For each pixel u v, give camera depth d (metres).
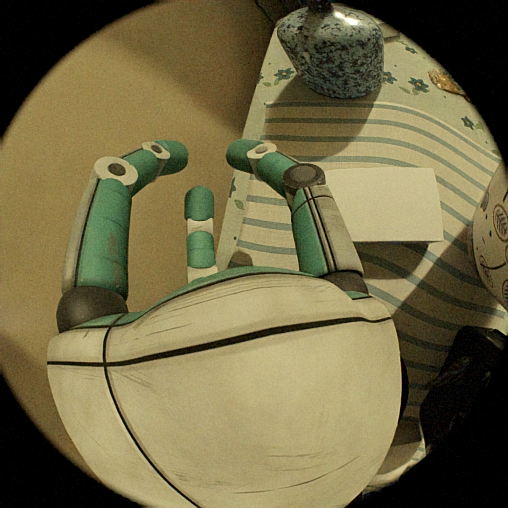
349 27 0.064
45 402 0.104
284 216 0.180
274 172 0.086
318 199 0.067
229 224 0.208
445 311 0.111
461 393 0.059
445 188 0.110
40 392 0.102
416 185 0.103
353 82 0.116
